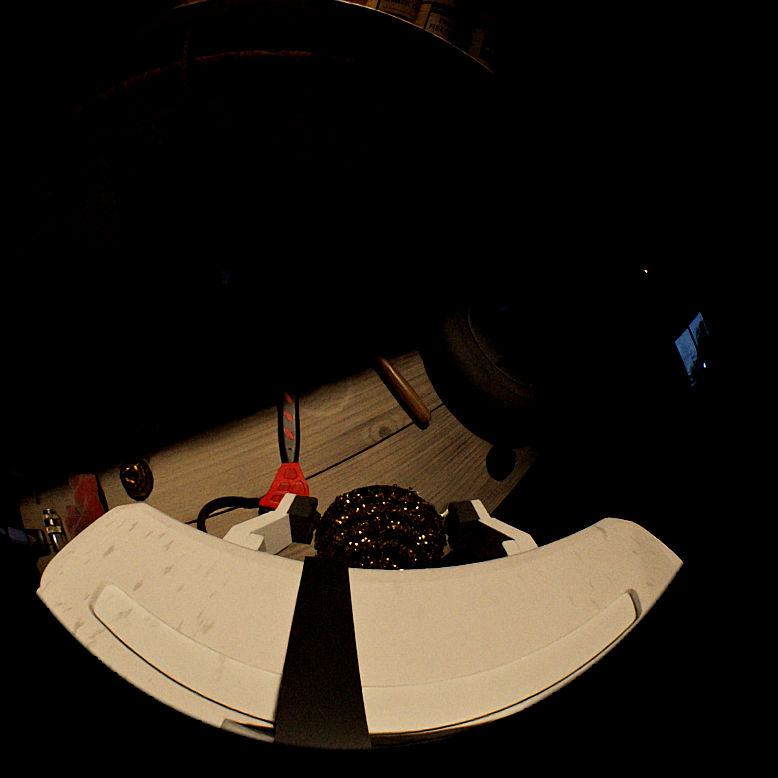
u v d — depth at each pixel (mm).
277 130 293
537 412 348
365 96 283
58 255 186
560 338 1615
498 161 536
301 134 316
